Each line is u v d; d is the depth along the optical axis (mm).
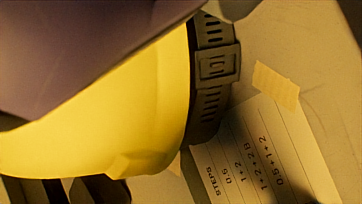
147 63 343
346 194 333
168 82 349
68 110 336
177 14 53
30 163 366
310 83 333
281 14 337
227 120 401
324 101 328
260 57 360
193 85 365
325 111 329
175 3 50
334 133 328
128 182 541
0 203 602
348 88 312
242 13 64
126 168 383
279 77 350
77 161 370
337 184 336
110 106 343
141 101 350
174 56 343
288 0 330
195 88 364
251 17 357
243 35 367
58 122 339
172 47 342
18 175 392
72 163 371
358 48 303
